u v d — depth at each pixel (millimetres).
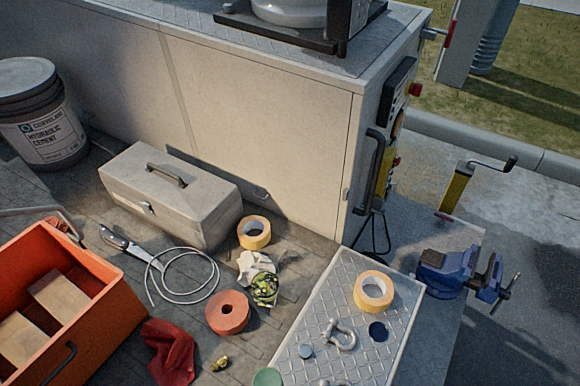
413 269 1420
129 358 986
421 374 1151
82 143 1523
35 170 1478
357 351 979
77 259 1077
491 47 3458
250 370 976
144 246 1241
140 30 1065
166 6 1082
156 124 1381
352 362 958
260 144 1133
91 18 1148
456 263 1273
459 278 1261
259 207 1383
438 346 1214
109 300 887
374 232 1541
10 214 749
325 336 979
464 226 1579
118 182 1211
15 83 1258
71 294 994
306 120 962
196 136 1293
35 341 904
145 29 1051
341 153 977
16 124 1289
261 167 1213
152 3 1096
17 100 1235
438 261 1317
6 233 1265
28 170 1487
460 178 1518
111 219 1322
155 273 1173
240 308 1047
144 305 1096
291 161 1110
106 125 1613
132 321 1001
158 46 1072
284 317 1082
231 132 1169
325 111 908
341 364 954
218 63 990
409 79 1050
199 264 1201
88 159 1540
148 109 1338
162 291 1127
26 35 1441
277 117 1012
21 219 1310
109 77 1330
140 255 1198
